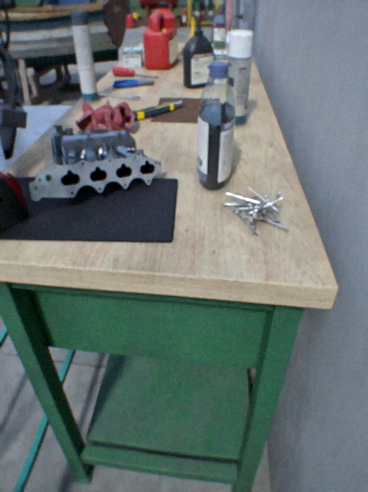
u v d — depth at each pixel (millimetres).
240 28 3322
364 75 507
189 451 960
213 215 563
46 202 596
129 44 7452
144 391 1101
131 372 1154
